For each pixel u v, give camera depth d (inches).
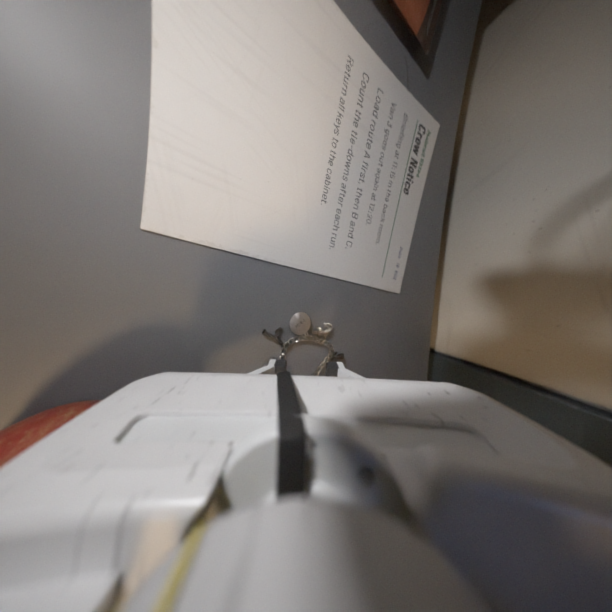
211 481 2.26
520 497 2.03
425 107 9.45
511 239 11.03
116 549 2.07
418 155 9.62
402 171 9.30
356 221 8.47
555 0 10.16
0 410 4.79
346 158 7.83
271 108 6.35
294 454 2.20
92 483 2.29
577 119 9.44
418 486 2.19
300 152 6.95
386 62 8.15
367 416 3.41
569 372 9.82
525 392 10.68
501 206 11.32
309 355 8.33
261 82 6.15
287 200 6.95
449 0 9.14
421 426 3.39
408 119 9.01
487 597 2.08
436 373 14.44
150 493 2.18
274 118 6.43
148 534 2.06
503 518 2.04
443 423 3.41
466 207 12.67
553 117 9.94
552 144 9.93
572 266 9.52
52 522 2.07
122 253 5.22
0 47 4.29
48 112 4.53
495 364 11.95
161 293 5.68
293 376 4.74
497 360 11.85
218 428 3.15
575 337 9.59
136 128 5.09
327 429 2.36
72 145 4.69
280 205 6.86
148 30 5.05
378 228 9.10
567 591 2.07
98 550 2.06
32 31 4.42
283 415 2.56
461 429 3.39
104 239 5.05
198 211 5.79
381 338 10.30
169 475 2.32
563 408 9.76
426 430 3.30
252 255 6.64
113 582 2.02
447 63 9.66
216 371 6.66
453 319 13.64
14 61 4.35
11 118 4.37
